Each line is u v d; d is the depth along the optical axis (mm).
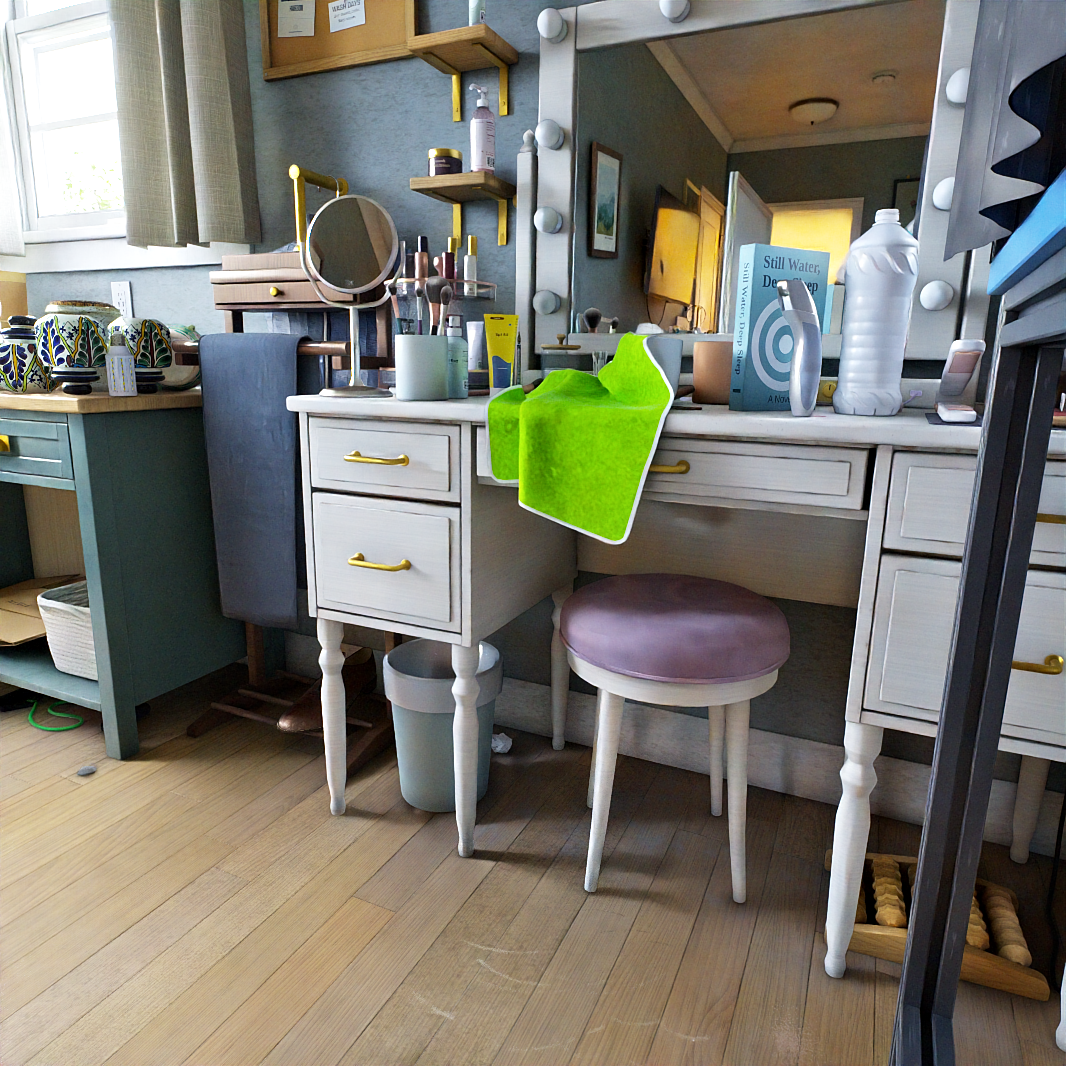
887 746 1403
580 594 1221
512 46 1446
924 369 1261
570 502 1012
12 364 1490
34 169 2176
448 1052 916
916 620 892
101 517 1459
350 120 1622
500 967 1046
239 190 1613
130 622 1549
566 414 1006
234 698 1746
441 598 1173
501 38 1378
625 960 1062
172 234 1791
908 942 745
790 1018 973
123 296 1996
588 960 1061
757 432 911
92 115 2045
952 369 903
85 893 1174
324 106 1642
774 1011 983
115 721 1539
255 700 1808
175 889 1187
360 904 1162
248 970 1033
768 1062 911
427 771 1374
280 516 1468
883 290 946
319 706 1592
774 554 1386
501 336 1103
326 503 1235
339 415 1194
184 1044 920
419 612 1196
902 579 890
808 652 1431
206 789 1462
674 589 1265
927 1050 690
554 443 1014
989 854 1310
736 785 1143
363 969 1038
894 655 910
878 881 1158
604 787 1161
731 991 1013
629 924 1131
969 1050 932
